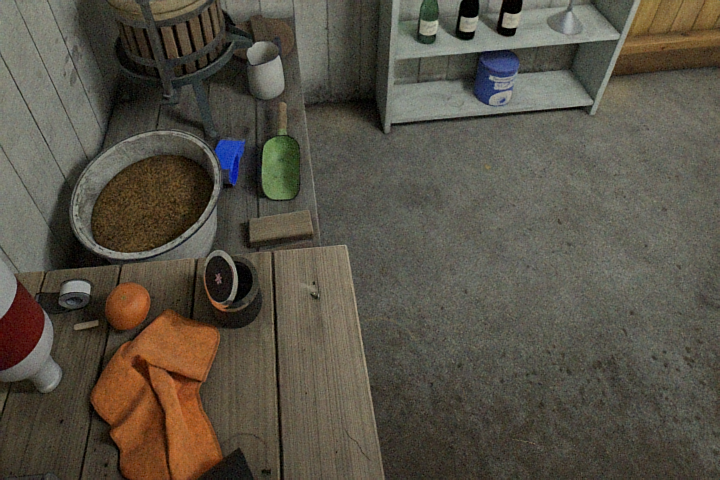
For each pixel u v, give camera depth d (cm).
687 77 222.4
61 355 75.7
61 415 69.8
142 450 64.9
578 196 181.8
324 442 65.6
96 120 151.1
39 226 112.5
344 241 174.7
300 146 146.1
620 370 140.2
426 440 131.2
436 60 214.4
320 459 64.3
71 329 78.5
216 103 161.6
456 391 139.0
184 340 75.7
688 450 126.2
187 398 69.7
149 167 129.9
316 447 65.2
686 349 143.0
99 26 160.6
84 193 118.6
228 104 160.9
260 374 72.0
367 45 207.5
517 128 207.3
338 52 208.9
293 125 152.4
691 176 184.9
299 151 137.2
